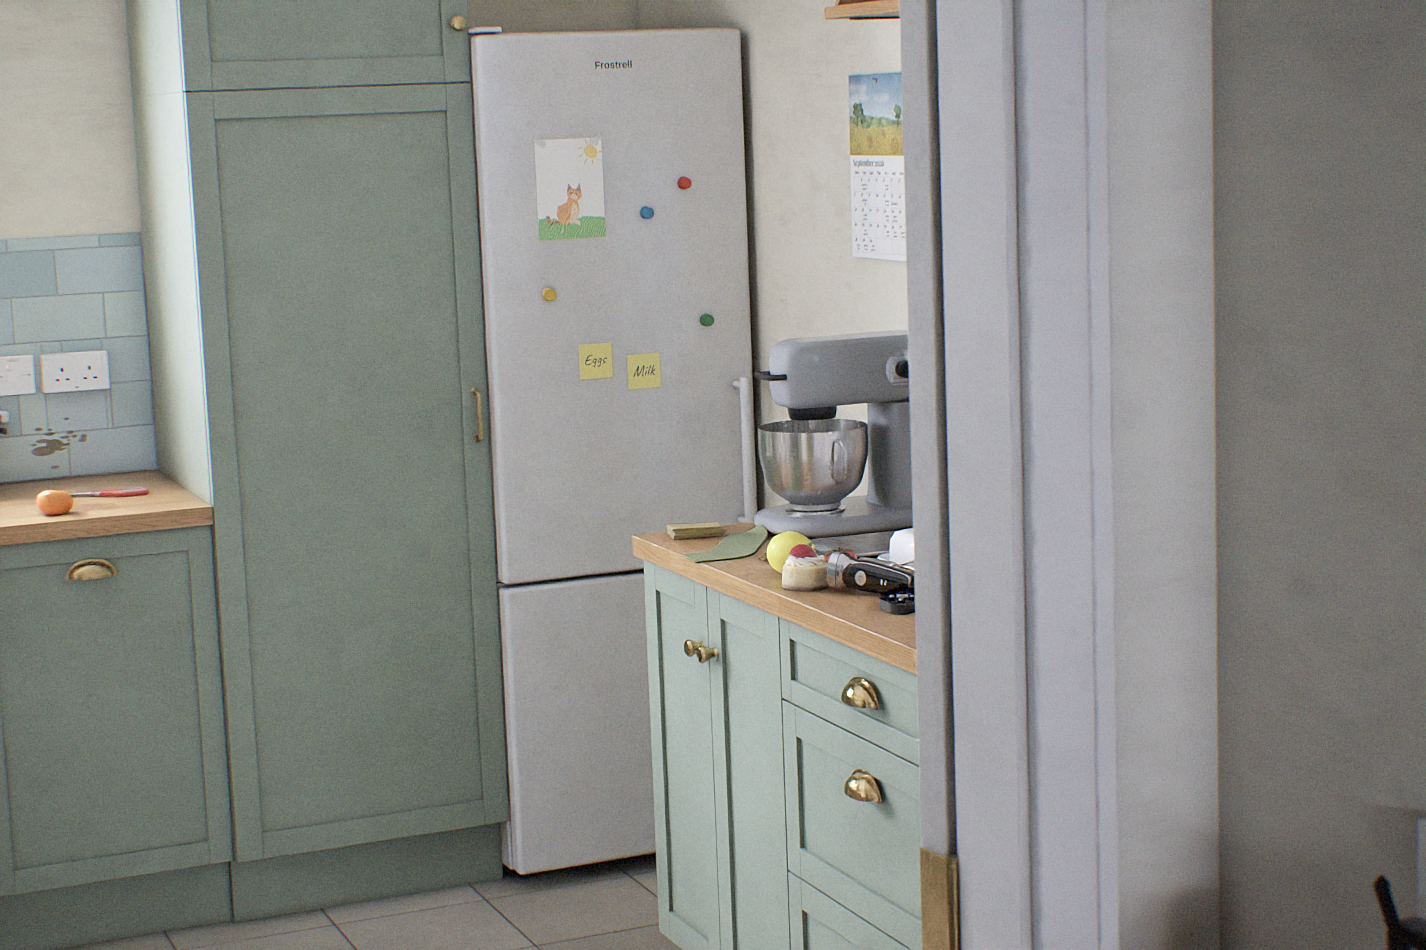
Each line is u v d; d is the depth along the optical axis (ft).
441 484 17.034
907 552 13.158
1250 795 6.171
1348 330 5.635
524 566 17.143
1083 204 5.882
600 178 17.015
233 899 17.018
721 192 17.387
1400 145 5.406
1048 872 6.070
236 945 16.565
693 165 17.279
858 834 12.291
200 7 15.978
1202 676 6.242
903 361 14.423
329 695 16.900
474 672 17.294
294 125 16.336
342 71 16.393
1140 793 6.211
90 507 16.531
